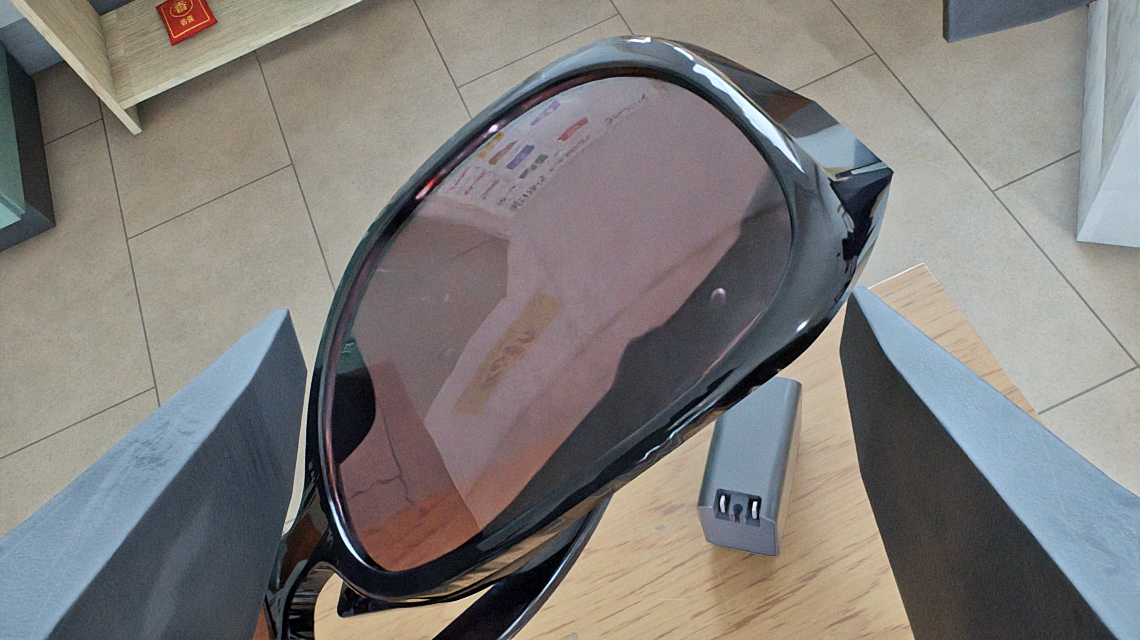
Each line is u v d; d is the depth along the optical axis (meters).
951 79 1.435
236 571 0.099
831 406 0.448
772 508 0.374
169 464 0.088
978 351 0.447
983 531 0.083
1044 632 0.075
